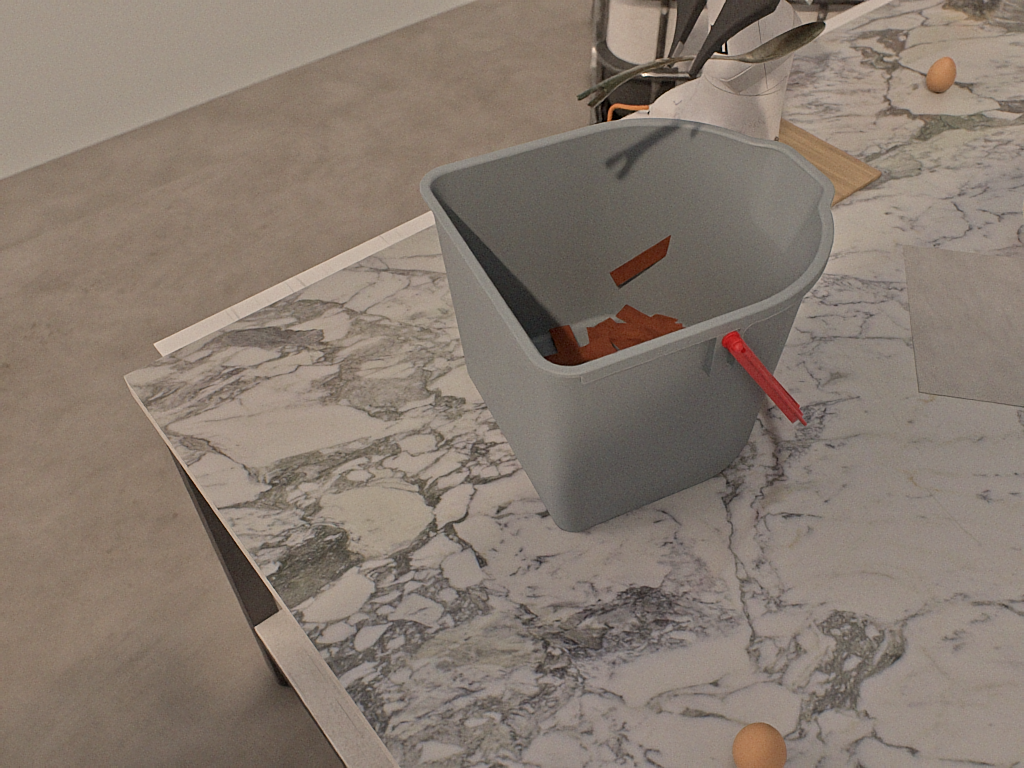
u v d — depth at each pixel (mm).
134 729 1578
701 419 862
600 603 871
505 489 959
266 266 2381
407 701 809
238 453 994
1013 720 793
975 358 1078
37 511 1879
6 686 1631
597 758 775
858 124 1408
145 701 1611
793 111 1434
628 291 1097
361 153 2717
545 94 2926
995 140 1377
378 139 2765
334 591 881
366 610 868
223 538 1271
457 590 881
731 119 1216
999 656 832
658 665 829
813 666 827
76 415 2049
